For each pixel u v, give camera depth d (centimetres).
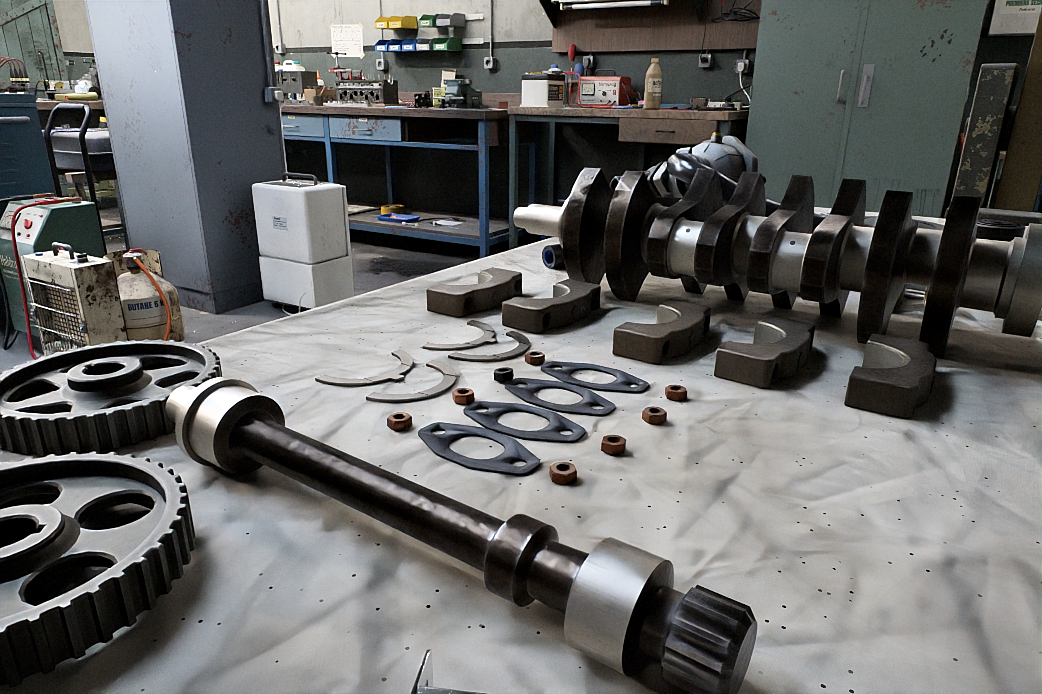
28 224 255.5
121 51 299.7
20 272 255.1
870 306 53.2
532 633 26.1
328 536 31.7
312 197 300.2
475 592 28.2
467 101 388.6
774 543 31.6
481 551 26.8
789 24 319.4
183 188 305.8
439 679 24.0
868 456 39.4
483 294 63.9
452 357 52.9
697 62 386.3
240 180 319.1
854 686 24.0
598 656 23.5
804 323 55.0
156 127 302.9
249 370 50.3
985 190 140.3
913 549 31.3
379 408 44.5
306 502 34.3
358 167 531.1
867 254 56.1
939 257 49.7
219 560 30.0
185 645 25.4
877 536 32.2
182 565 28.9
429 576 29.1
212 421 34.5
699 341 56.4
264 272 324.0
